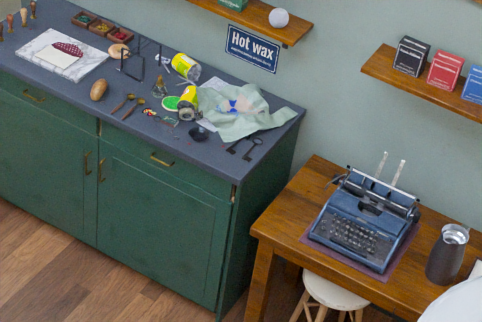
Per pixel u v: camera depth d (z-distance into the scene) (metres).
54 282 3.837
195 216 3.457
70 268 3.909
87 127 3.485
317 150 3.683
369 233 3.265
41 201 3.907
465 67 3.137
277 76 3.572
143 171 3.466
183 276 3.704
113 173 3.557
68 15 3.796
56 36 3.642
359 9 3.218
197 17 3.606
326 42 3.366
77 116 3.478
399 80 3.076
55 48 3.578
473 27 3.038
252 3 3.381
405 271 3.249
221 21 3.557
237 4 3.300
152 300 3.847
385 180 3.594
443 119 3.300
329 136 3.611
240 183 3.200
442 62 3.017
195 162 3.247
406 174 3.525
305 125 3.641
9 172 3.904
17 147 3.775
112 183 3.596
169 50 3.719
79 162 3.625
